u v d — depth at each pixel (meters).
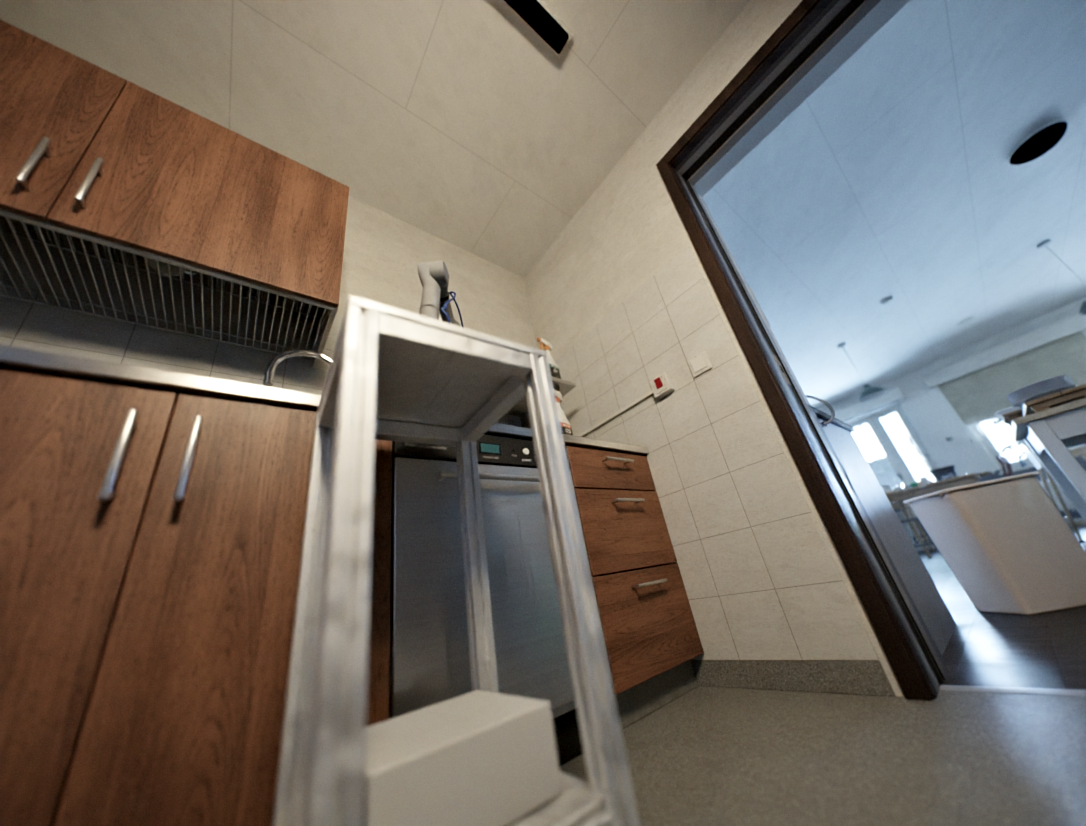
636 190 1.927
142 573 0.590
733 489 1.326
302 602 0.624
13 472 0.554
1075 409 1.768
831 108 2.201
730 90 1.547
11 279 0.984
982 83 2.222
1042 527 1.494
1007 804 0.534
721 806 0.649
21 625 0.504
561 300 2.304
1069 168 2.916
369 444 0.463
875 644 0.988
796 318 4.158
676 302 1.628
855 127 2.328
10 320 1.016
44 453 0.581
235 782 0.559
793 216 2.870
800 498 1.163
